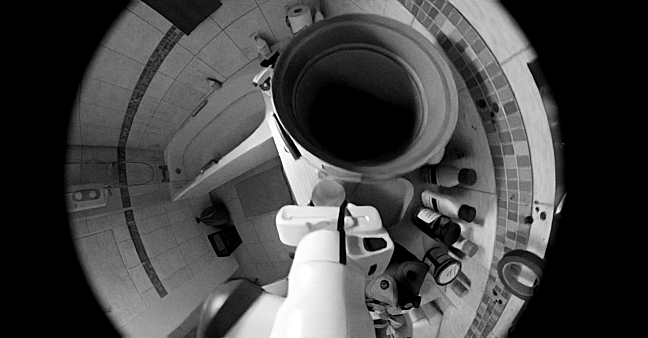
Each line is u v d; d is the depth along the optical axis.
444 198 0.227
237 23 0.392
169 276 0.623
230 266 1.362
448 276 0.218
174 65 0.398
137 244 0.485
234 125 1.204
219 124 1.102
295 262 0.116
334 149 0.361
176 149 1.005
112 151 0.420
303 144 0.151
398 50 0.141
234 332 0.059
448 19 0.082
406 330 0.687
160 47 0.258
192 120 0.851
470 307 0.152
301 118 0.220
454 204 0.197
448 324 0.234
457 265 0.212
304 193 0.390
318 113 0.332
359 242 0.128
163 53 0.296
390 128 0.275
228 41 0.470
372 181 0.156
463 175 0.164
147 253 0.537
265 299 0.105
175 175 1.005
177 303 0.550
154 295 0.409
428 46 0.102
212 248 1.233
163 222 0.800
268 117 0.400
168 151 0.942
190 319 0.794
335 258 0.103
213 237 1.270
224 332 0.055
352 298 0.071
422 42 0.104
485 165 0.147
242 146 0.720
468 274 0.197
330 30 0.138
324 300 0.067
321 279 0.085
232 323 0.064
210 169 0.790
